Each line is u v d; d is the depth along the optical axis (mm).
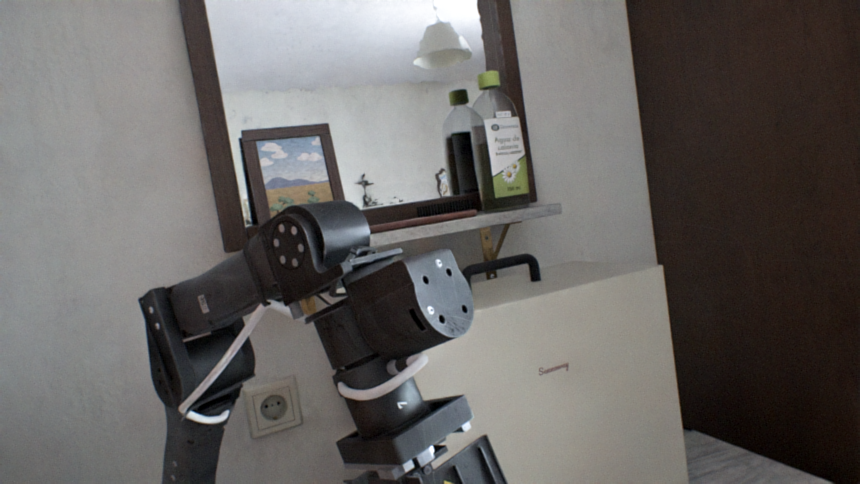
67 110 718
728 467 831
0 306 691
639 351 756
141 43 752
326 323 398
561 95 1041
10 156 693
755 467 819
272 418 830
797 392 909
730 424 1042
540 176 1023
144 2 753
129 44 746
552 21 1031
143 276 756
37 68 704
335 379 402
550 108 1031
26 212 701
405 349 367
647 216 1133
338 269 367
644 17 1064
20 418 700
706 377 1075
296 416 834
